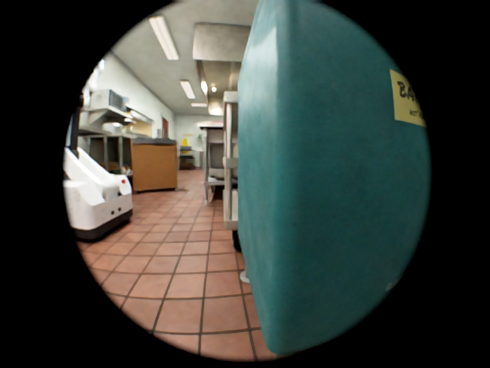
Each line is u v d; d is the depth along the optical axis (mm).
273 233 213
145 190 2550
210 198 2114
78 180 924
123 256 783
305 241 192
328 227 195
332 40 174
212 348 372
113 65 2654
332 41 174
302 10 165
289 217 191
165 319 456
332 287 208
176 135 7585
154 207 1677
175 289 602
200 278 678
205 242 999
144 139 2262
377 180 202
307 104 176
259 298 290
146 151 2325
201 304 539
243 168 499
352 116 187
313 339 216
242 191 528
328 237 197
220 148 2518
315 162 184
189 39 2548
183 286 623
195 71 3690
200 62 2898
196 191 2550
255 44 307
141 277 646
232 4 1837
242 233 536
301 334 210
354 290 217
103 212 935
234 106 834
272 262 216
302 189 185
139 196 2136
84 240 862
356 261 210
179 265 760
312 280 200
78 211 791
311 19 167
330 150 186
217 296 582
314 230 192
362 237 207
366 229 207
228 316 494
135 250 855
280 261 202
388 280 231
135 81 3655
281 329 208
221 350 368
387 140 200
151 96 4699
